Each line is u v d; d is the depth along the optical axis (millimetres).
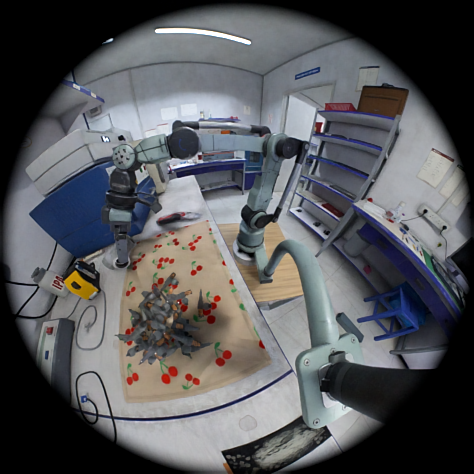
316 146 2520
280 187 2419
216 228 305
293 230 1495
